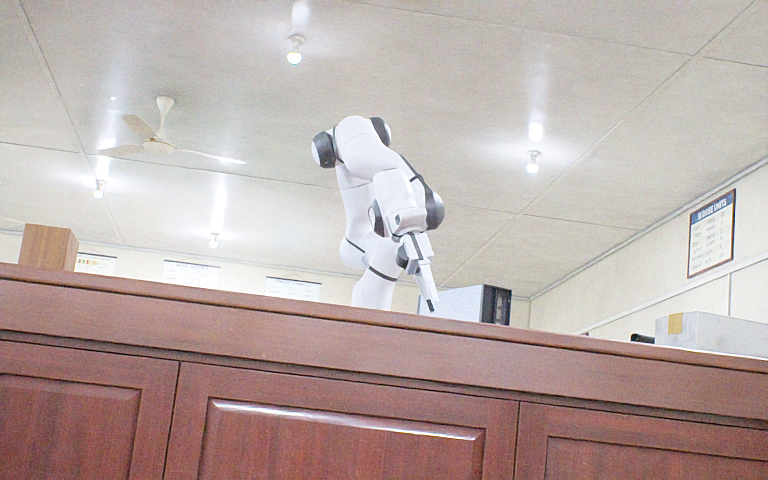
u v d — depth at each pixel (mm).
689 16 5524
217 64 6838
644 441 2132
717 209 8188
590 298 10966
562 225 9774
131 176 9674
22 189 10565
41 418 1984
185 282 12723
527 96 6820
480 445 2090
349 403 2068
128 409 2010
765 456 2159
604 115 7002
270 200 9987
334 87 7017
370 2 5749
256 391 2049
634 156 7725
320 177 9078
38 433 1978
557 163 8061
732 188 7993
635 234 9814
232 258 12791
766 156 7439
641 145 7485
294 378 2063
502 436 2095
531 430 2105
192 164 9098
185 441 2012
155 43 6608
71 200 10797
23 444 1971
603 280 10638
